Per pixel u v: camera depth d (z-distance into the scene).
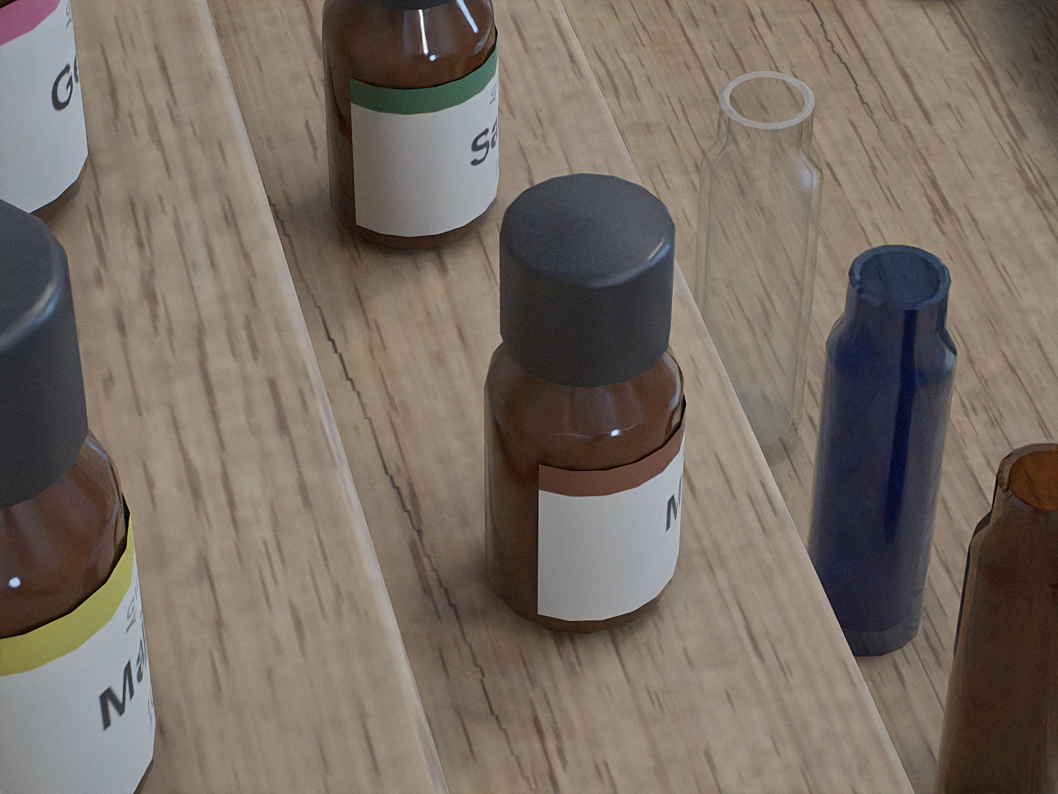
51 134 0.328
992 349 0.547
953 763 0.454
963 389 0.539
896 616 0.489
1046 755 0.447
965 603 0.435
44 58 0.322
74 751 0.263
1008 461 0.423
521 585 0.397
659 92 0.601
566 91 0.486
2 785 0.262
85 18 0.366
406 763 0.283
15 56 0.318
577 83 0.488
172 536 0.304
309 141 0.477
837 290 0.558
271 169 0.472
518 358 0.375
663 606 0.406
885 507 0.470
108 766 0.268
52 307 0.237
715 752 0.388
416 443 0.428
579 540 0.387
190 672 0.291
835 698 0.394
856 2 0.622
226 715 0.287
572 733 0.390
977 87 0.602
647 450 0.381
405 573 0.410
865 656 0.494
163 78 0.357
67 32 0.326
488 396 0.384
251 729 0.285
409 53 0.432
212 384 0.320
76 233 0.337
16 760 0.261
